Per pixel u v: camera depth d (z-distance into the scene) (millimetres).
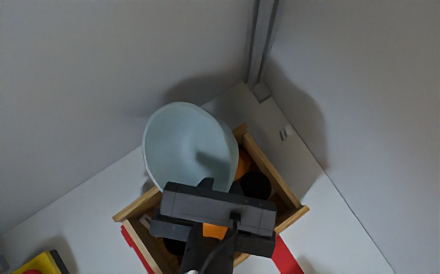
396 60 375
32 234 802
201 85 723
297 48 570
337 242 791
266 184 772
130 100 589
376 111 468
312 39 509
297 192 808
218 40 588
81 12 352
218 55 642
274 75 740
